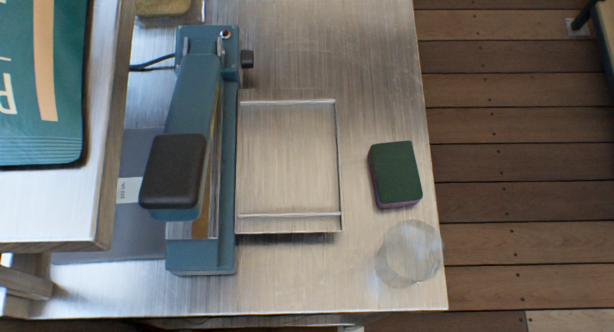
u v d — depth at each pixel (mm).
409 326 1574
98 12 319
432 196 790
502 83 1874
